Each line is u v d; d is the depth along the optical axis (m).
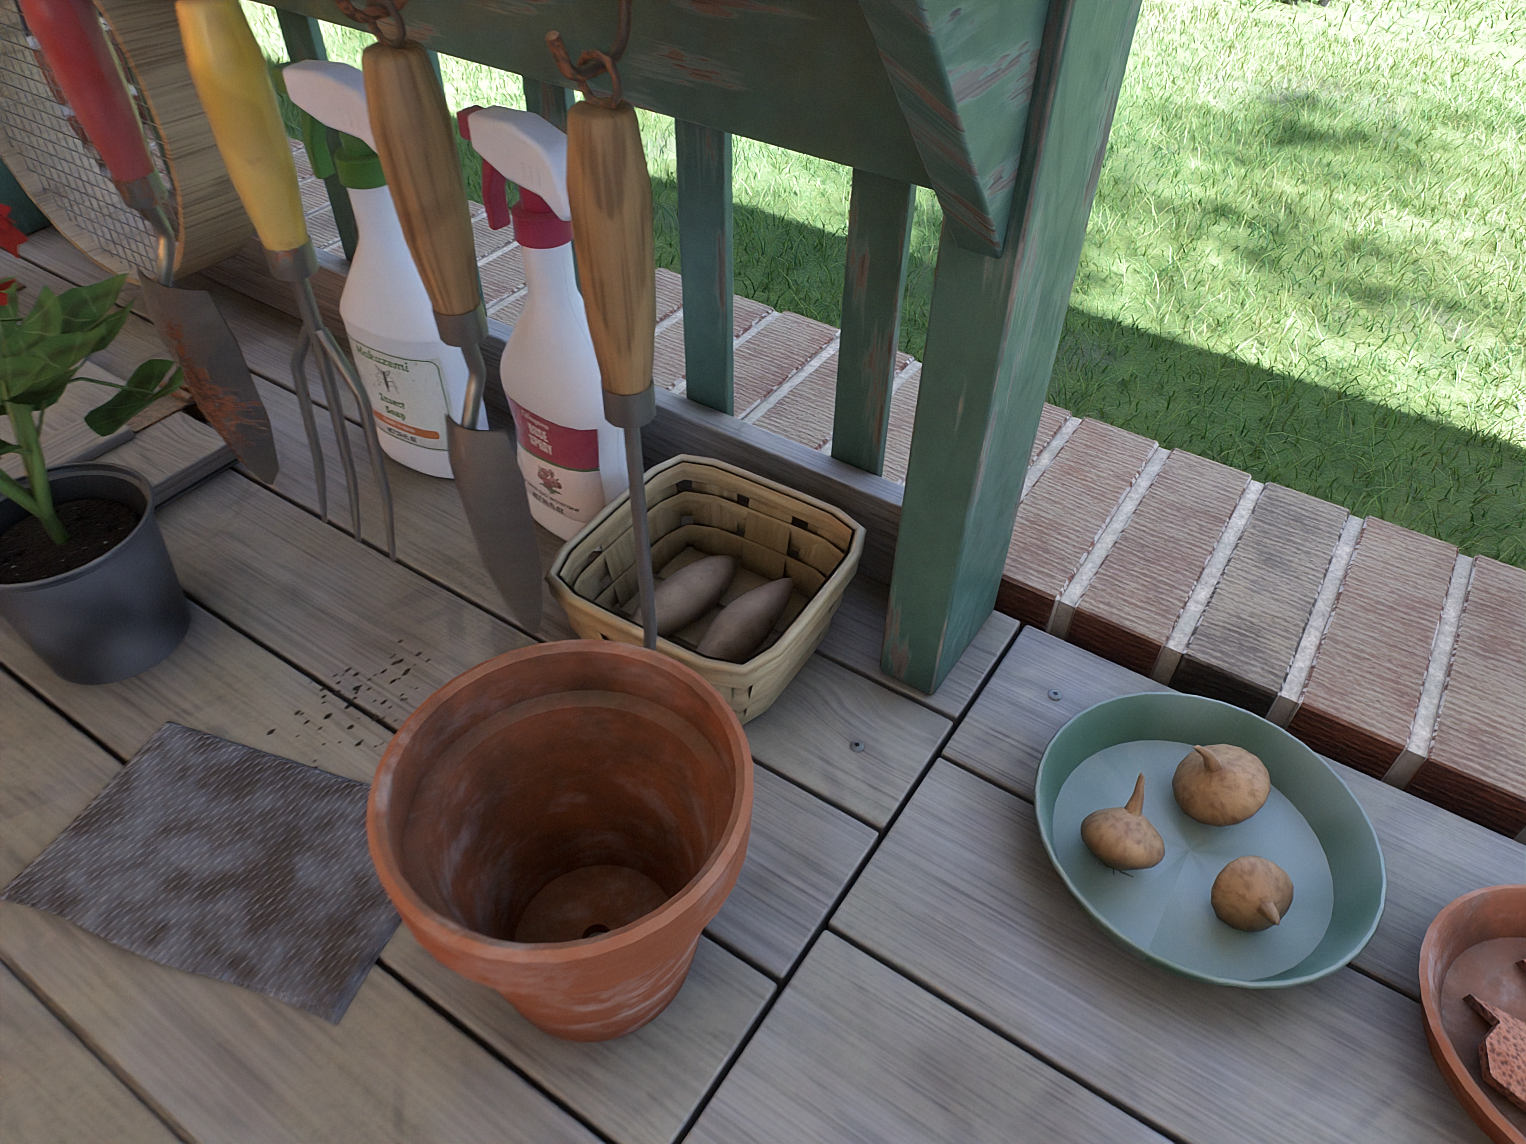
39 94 0.807
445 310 0.446
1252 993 0.493
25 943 0.501
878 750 0.591
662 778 0.479
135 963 0.495
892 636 0.606
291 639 0.645
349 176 0.620
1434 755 0.574
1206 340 2.868
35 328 0.541
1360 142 3.928
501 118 0.543
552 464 0.667
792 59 0.497
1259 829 0.556
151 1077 0.458
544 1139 0.442
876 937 0.510
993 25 0.326
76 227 0.897
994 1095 0.458
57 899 0.515
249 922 0.508
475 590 0.678
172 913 0.511
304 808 0.555
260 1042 0.469
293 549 0.704
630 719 0.469
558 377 0.617
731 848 0.385
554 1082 0.459
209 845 0.538
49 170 0.867
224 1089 0.455
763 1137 0.444
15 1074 0.457
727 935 0.510
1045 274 0.460
